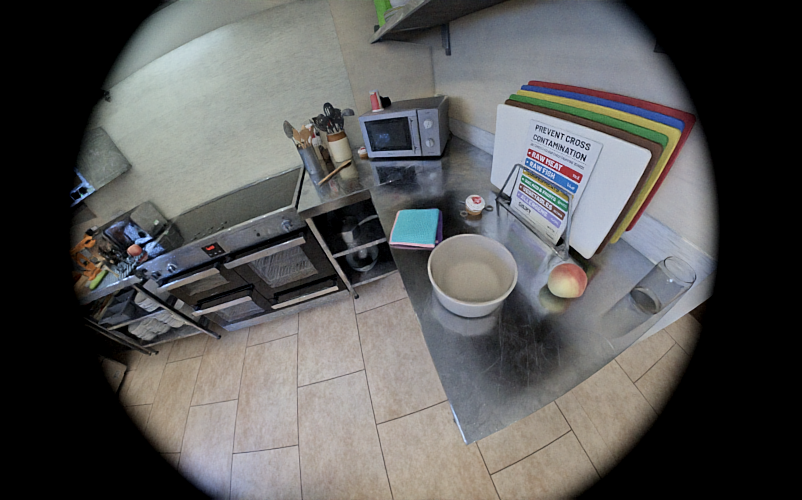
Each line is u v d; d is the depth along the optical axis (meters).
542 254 0.518
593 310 0.378
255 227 0.962
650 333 0.440
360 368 1.168
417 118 0.966
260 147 1.251
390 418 0.942
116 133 0.863
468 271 0.525
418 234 0.637
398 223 0.692
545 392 0.300
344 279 1.377
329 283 1.370
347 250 1.221
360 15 0.954
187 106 0.957
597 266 0.450
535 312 0.413
